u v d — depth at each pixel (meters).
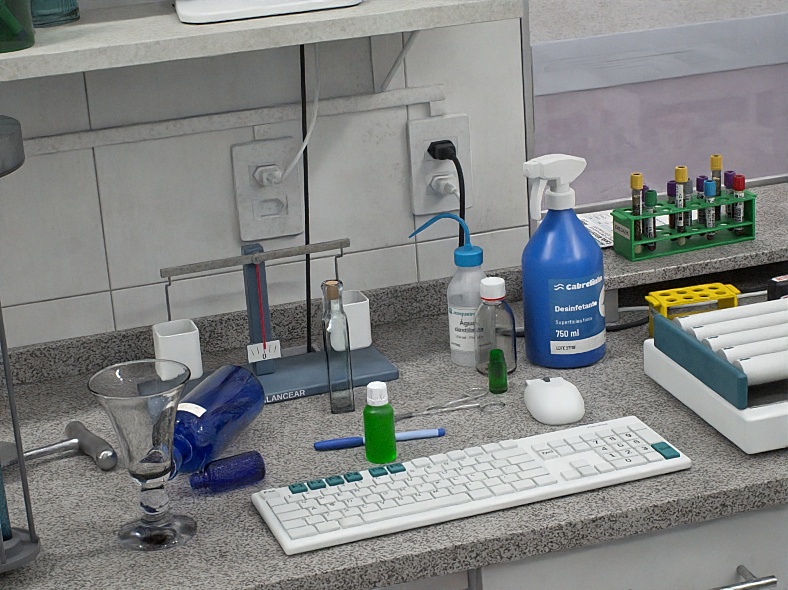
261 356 2.132
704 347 1.921
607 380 2.093
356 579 1.700
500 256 2.366
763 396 1.879
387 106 2.246
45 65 1.865
